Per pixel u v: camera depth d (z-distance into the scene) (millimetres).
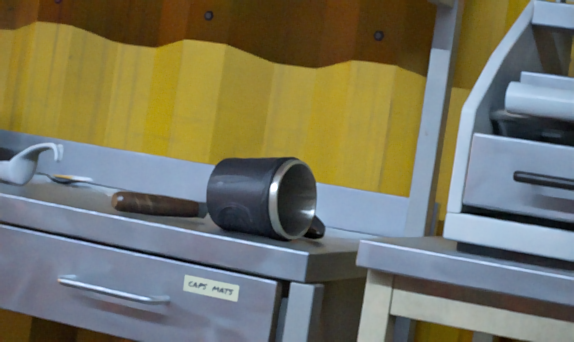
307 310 1554
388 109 2008
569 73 1904
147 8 2217
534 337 1409
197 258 1607
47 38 2249
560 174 1430
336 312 1745
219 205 1654
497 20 1986
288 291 1603
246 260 1582
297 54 2109
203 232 1607
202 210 1752
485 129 1519
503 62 1546
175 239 1619
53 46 2244
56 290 1688
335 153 2043
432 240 1598
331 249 1637
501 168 1456
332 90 2062
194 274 1612
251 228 1644
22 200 1708
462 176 1479
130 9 2230
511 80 1586
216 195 1654
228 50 2119
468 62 2001
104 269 1661
